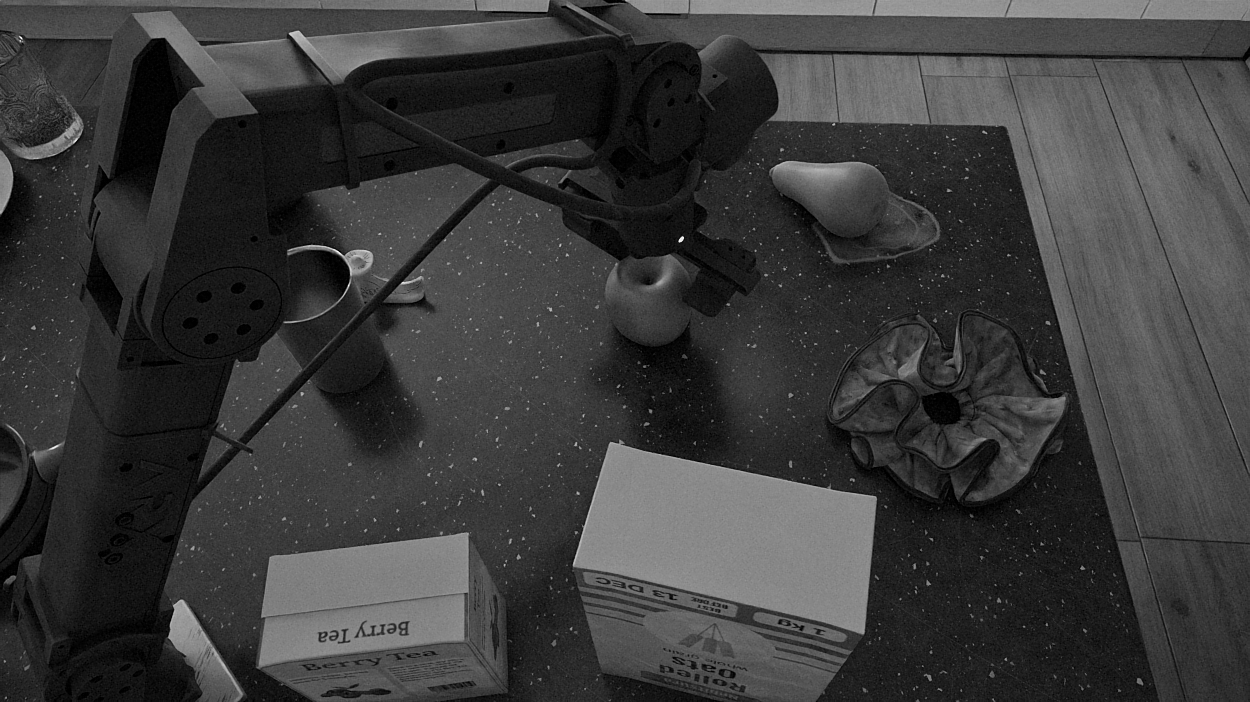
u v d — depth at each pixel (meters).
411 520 0.628
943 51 2.360
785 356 0.700
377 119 0.322
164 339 0.329
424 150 0.373
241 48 0.332
